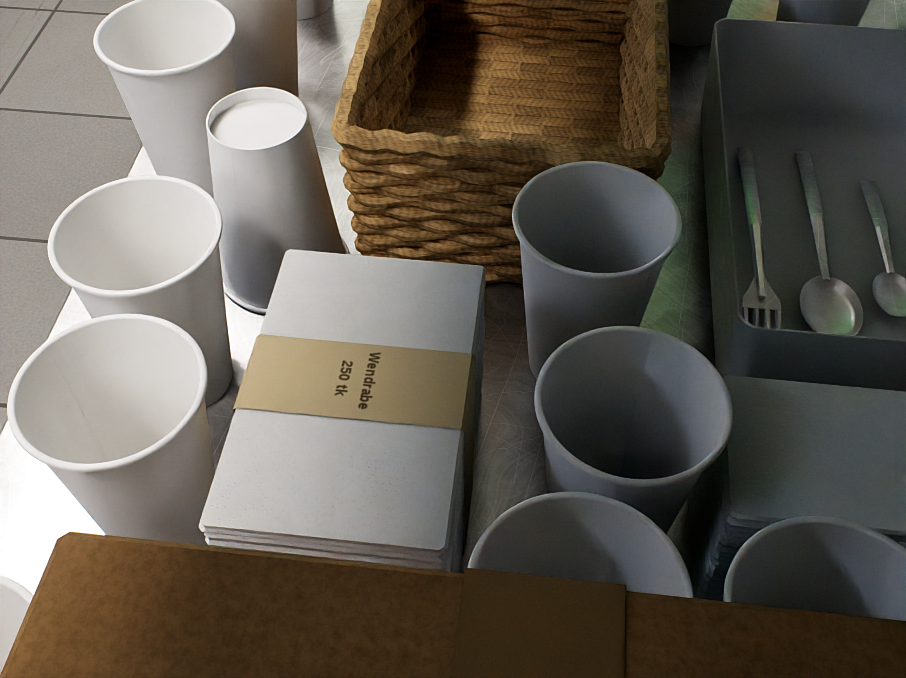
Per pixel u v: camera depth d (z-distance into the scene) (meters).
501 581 0.297
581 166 0.562
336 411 0.459
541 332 0.573
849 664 0.281
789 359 0.562
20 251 1.002
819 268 0.681
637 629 0.288
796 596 0.455
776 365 0.568
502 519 0.418
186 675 0.279
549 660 0.282
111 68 0.635
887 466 0.464
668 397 0.503
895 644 0.285
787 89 0.770
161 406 0.534
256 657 0.283
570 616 0.290
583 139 0.759
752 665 0.281
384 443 0.448
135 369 0.514
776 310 0.648
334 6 0.888
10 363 0.911
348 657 0.283
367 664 0.281
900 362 0.553
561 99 0.791
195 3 0.674
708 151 0.718
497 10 0.823
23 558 0.544
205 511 0.426
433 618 0.290
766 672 0.280
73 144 1.108
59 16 1.268
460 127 0.769
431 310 0.499
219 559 0.302
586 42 0.836
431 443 0.448
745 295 0.654
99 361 0.504
